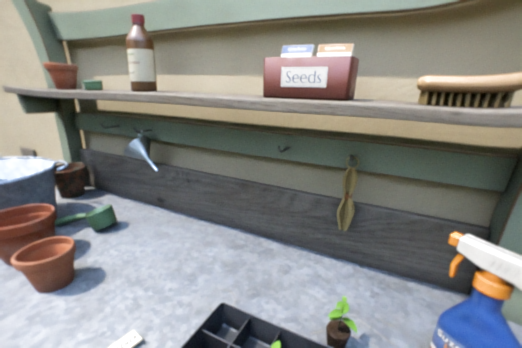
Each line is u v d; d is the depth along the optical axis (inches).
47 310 20.54
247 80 28.57
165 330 19.11
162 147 37.12
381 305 21.79
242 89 29.13
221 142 30.26
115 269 25.24
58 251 23.92
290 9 23.00
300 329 19.52
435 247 23.11
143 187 38.56
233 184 31.11
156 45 32.64
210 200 33.46
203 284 23.69
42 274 21.10
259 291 23.04
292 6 22.85
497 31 19.10
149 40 27.41
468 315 15.06
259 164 30.86
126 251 28.01
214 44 29.11
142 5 29.79
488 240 21.13
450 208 23.35
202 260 26.87
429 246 23.32
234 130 29.02
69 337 18.40
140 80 27.94
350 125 25.18
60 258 21.36
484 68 19.75
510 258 13.42
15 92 35.44
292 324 19.93
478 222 22.66
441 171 21.37
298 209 28.15
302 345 16.87
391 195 25.32
